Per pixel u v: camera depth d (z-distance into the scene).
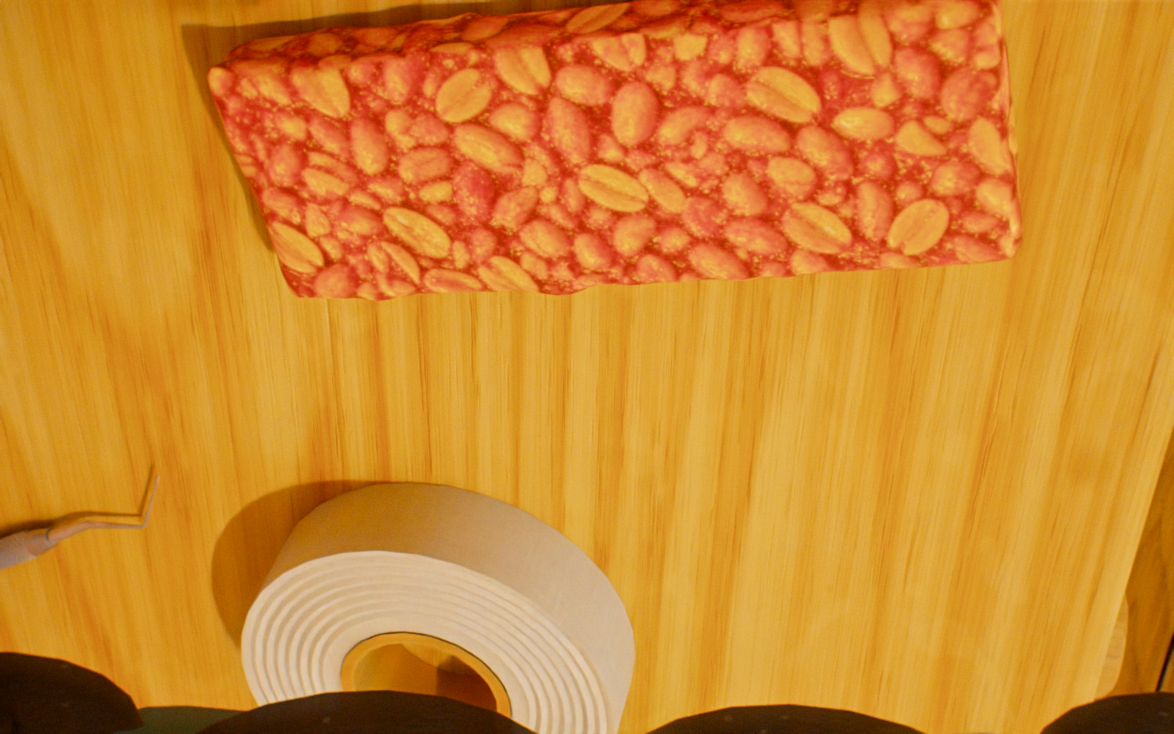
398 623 0.333
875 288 0.285
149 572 0.369
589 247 0.275
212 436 0.340
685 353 0.302
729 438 0.312
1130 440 0.293
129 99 0.296
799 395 0.302
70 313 0.329
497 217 0.276
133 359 0.332
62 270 0.323
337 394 0.326
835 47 0.245
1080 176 0.265
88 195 0.311
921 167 0.253
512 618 0.325
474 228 0.278
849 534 0.319
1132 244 0.270
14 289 0.328
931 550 0.317
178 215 0.309
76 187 0.310
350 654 0.340
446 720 0.071
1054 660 0.326
